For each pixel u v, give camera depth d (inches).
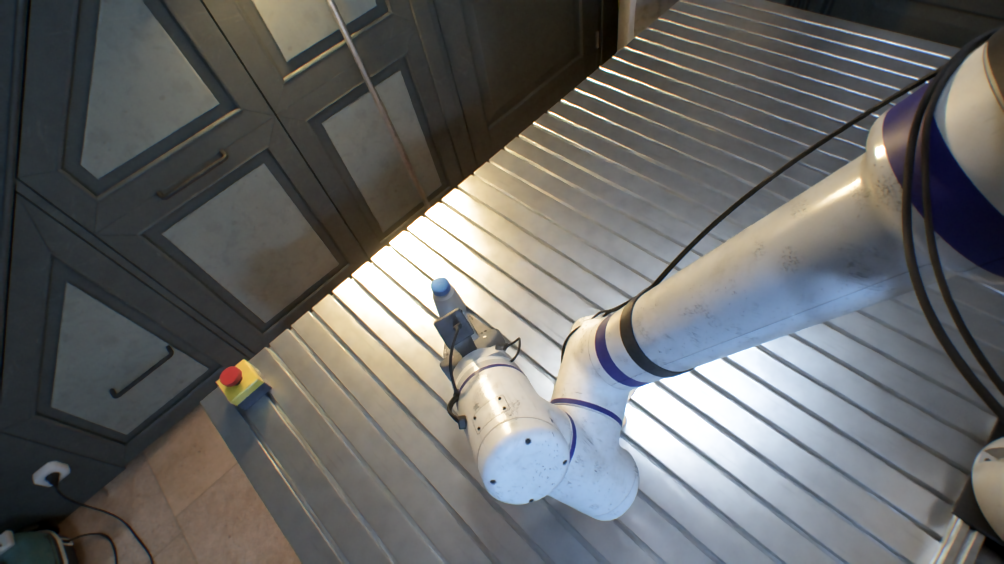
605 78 55.81
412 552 31.88
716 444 32.48
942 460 29.92
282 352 42.24
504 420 20.29
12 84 44.20
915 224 10.82
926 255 11.39
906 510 28.79
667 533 30.13
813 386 33.51
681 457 32.39
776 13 57.32
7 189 47.81
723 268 16.51
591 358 24.56
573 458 22.38
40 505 68.95
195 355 74.37
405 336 41.10
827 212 13.08
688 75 53.72
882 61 49.96
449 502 33.21
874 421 31.69
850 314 35.88
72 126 49.41
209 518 69.52
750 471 31.27
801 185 43.30
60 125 48.28
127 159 54.00
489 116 92.06
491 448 19.58
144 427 74.80
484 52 82.36
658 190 45.38
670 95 52.64
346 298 44.36
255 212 68.31
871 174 11.60
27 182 48.83
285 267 77.00
